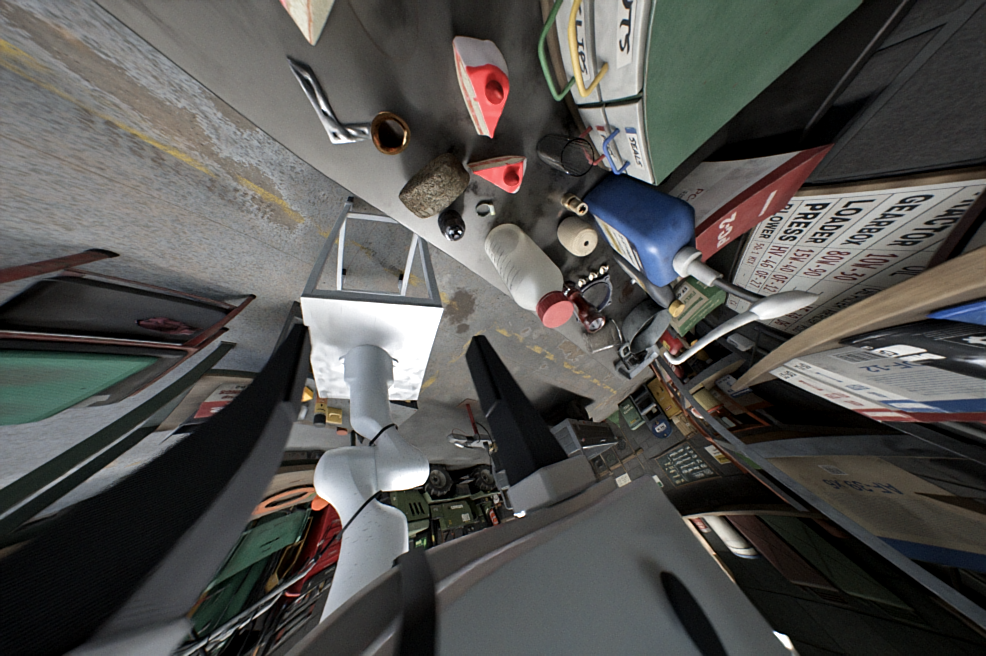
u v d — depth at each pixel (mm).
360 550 355
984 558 931
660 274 419
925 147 445
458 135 356
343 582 341
